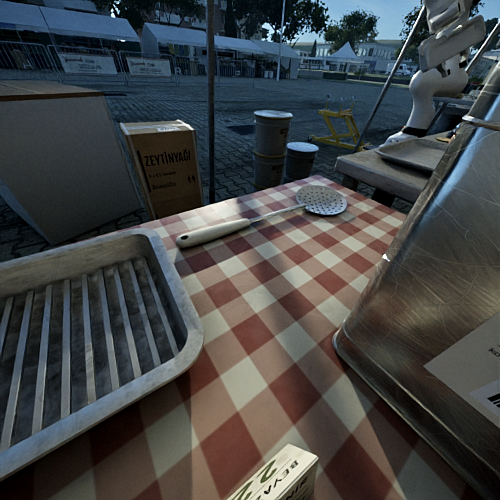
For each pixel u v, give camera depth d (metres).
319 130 4.428
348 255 0.328
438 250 0.111
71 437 0.124
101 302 0.224
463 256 0.104
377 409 0.179
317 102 8.187
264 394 0.183
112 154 1.431
